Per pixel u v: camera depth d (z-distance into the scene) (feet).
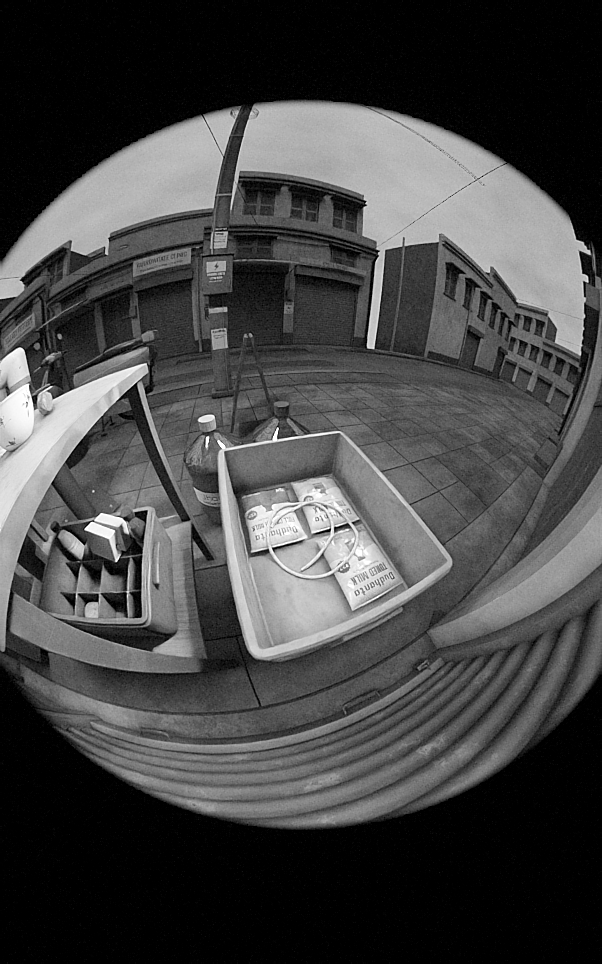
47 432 0.353
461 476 4.207
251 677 1.397
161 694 0.937
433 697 0.729
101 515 1.195
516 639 0.577
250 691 1.256
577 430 2.498
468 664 0.882
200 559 2.507
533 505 3.330
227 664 1.238
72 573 0.986
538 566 0.710
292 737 0.732
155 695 0.893
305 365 11.666
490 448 5.513
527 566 0.912
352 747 0.452
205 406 6.500
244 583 0.951
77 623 0.527
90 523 1.082
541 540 1.800
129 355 4.065
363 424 5.858
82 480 3.320
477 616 1.127
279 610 1.181
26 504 0.168
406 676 1.307
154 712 0.690
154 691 0.933
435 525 3.114
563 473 2.920
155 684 1.015
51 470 0.281
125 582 1.229
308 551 1.565
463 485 3.950
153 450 1.368
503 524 2.988
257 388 7.925
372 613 0.765
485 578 2.184
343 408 6.672
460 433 6.100
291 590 1.304
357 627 0.732
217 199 2.372
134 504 3.079
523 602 0.721
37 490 0.216
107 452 4.274
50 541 1.202
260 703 1.158
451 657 1.150
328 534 1.698
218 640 1.691
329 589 1.319
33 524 0.982
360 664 1.550
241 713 1.012
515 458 5.174
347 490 2.046
